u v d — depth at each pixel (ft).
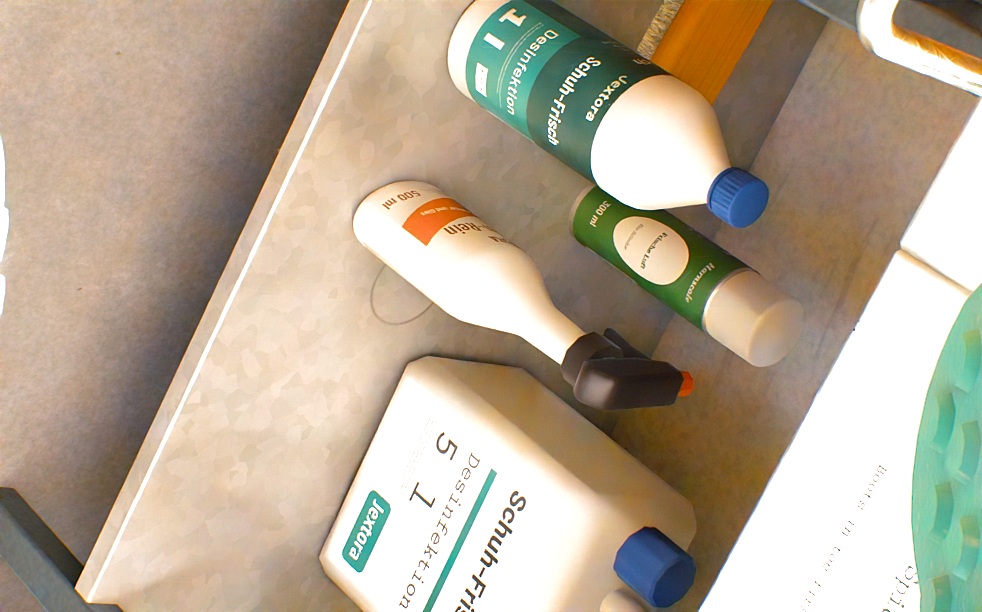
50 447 5.548
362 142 4.956
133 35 5.100
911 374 3.615
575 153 4.678
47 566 5.242
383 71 4.892
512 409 5.249
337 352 5.230
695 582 5.790
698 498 5.823
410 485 5.276
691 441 5.866
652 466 5.942
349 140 4.929
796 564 3.713
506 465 5.066
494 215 5.329
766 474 5.687
